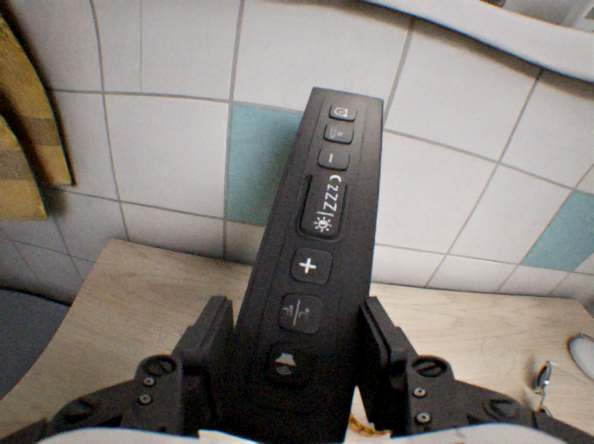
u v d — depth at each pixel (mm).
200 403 69
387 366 75
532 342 375
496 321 402
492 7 188
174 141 314
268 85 275
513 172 316
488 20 194
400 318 387
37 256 465
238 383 89
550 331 396
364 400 89
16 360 416
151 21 231
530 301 444
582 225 361
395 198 351
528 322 406
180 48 250
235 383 89
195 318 337
